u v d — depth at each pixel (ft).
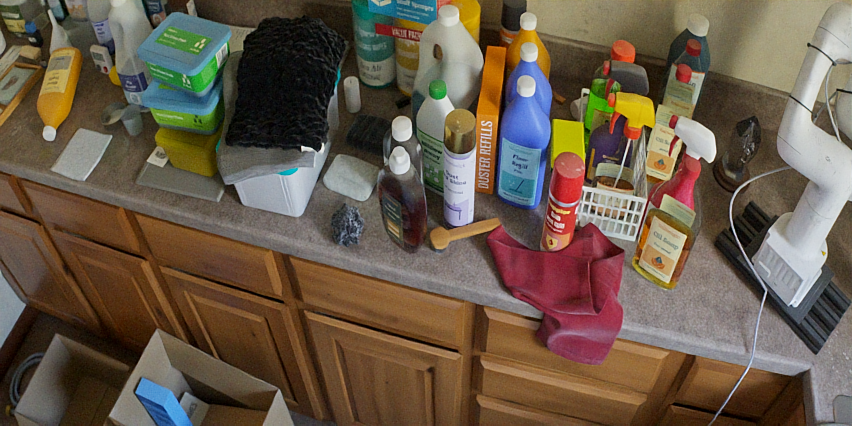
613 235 4.049
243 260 4.406
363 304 4.321
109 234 4.811
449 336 4.284
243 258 4.388
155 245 4.674
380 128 4.573
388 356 4.756
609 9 4.566
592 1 4.566
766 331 3.593
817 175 3.137
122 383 5.836
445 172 3.780
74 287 5.898
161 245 4.643
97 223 4.754
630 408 4.285
